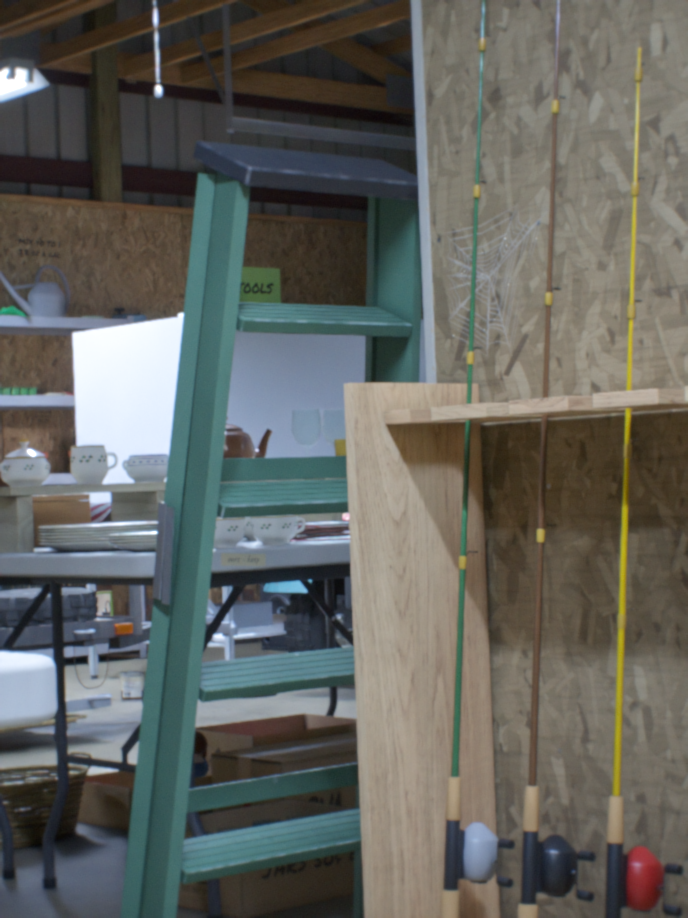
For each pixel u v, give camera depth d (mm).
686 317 2760
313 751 4665
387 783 2898
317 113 12196
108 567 3841
